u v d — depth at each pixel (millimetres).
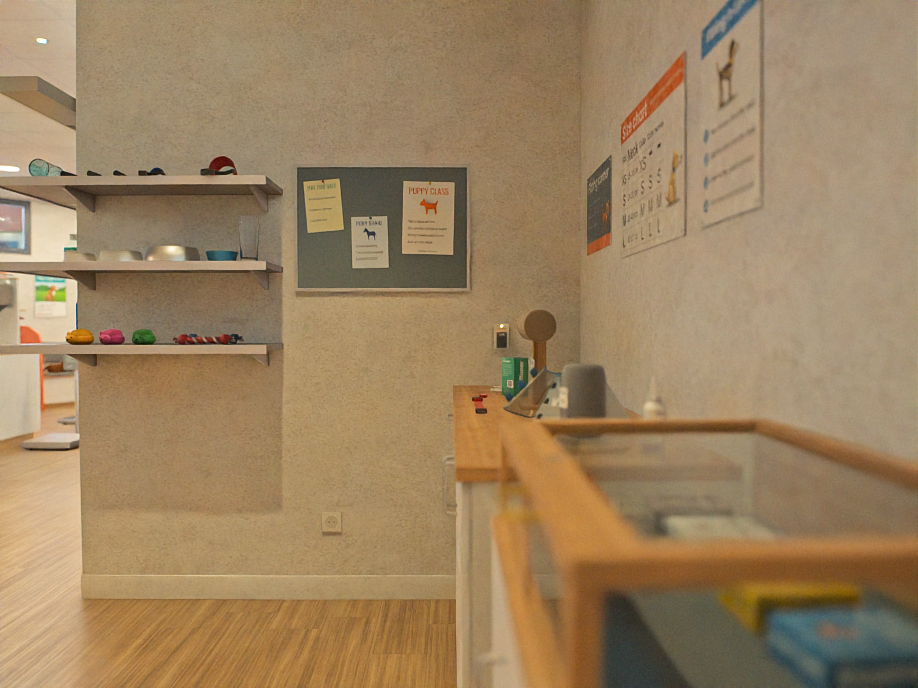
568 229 3009
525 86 2991
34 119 5985
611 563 480
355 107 2985
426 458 3028
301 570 3034
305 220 2983
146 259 2771
